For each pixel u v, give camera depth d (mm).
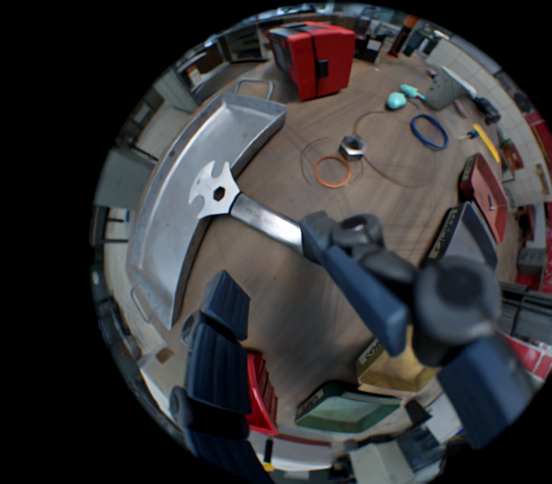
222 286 53
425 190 186
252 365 128
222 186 122
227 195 124
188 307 148
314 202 168
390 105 162
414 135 183
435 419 947
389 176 178
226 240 156
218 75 713
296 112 159
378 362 181
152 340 751
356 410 182
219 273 58
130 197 300
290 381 170
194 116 128
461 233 192
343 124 168
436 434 661
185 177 138
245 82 139
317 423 154
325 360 175
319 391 163
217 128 140
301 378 172
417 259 186
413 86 184
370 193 175
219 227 154
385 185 177
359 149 155
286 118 158
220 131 142
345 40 51
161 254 135
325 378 176
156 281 133
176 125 724
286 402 169
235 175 143
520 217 1394
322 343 174
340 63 95
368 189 175
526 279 1254
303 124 162
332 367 176
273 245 163
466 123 206
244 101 128
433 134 188
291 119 159
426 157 186
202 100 615
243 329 51
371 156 174
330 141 167
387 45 174
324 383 176
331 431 144
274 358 166
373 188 176
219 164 146
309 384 173
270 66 142
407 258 184
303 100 159
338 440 1137
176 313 128
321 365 174
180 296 133
